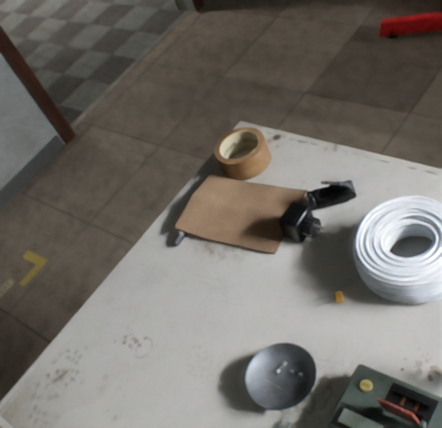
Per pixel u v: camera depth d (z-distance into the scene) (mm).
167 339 1034
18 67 2581
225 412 915
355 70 2527
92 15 3651
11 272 2427
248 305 1024
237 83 2738
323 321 958
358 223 1058
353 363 898
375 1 2793
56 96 3185
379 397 818
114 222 2416
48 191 2687
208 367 973
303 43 2769
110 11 3607
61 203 2603
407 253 987
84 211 2519
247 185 1199
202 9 3267
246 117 2564
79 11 3745
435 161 2081
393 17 2671
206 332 1017
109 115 2911
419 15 2475
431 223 943
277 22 2950
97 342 1079
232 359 968
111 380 1018
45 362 1088
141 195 2466
